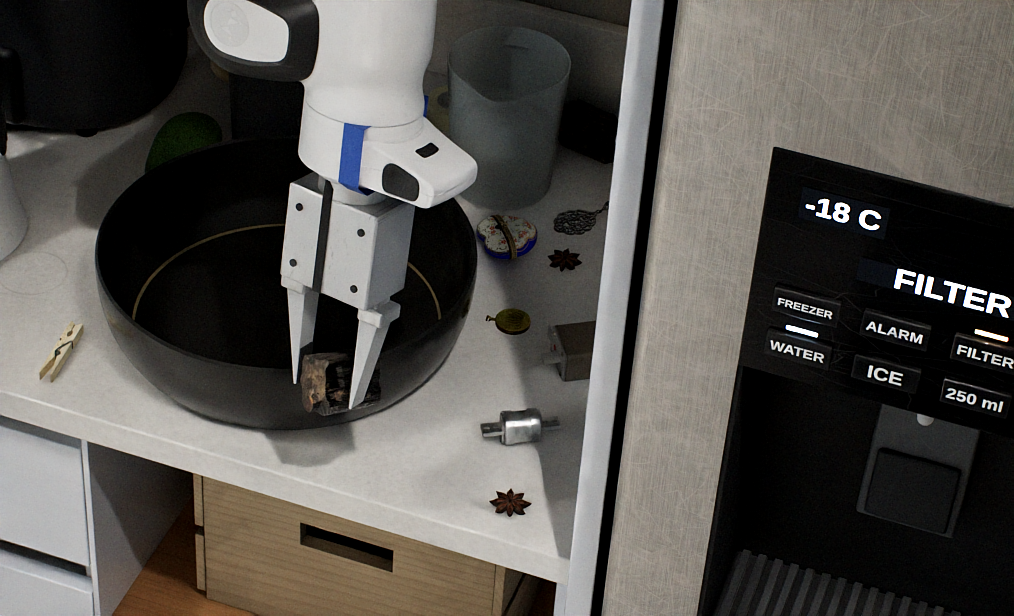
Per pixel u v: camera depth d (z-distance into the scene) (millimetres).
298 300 1764
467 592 2044
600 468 1725
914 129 1359
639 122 1526
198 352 2001
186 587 2184
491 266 2126
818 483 1697
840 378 1486
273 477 1903
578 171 2249
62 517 2059
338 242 1702
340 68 1626
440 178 1645
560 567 1850
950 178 1370
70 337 1996
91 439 1952
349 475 1902
